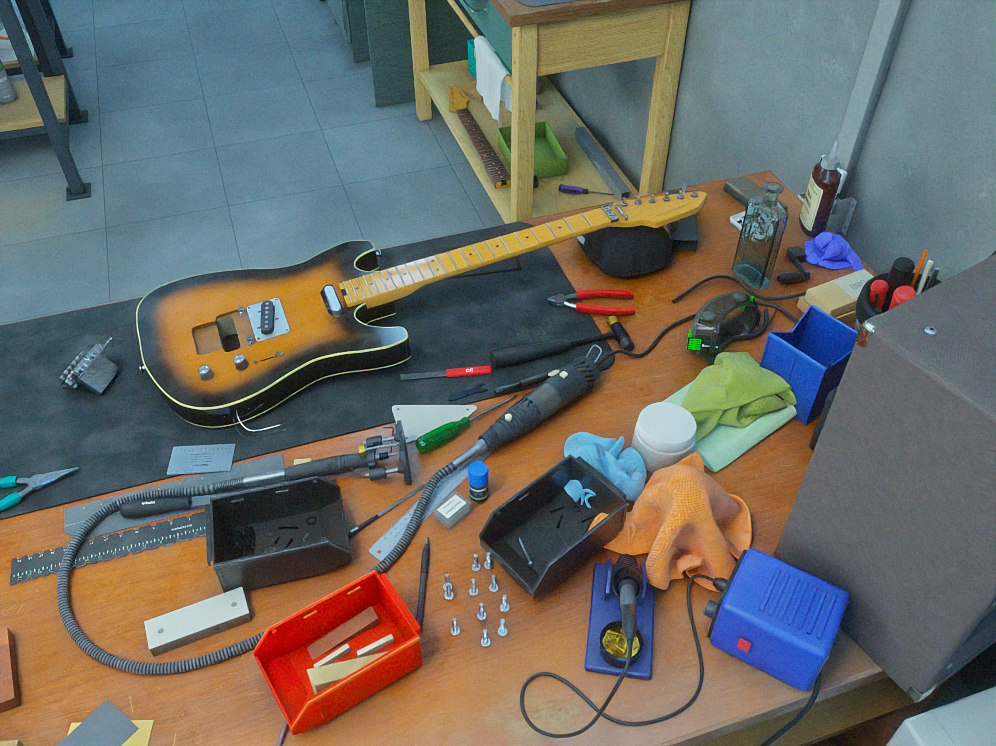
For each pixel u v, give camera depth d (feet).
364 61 12.613
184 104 11.763
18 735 3.369
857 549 3.329
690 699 3.456
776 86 6.584
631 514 3.866
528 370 4.712
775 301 5.115
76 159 10.820
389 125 11.385
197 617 3.636
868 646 3.501
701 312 4.720
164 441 4.371
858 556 3.340
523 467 4.263
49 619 3.706
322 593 3.785
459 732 3.367
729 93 7.205
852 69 5.769
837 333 4.436
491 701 3.451
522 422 4.308
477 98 10.469
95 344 4.614
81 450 4.333
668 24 7.530
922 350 2.783
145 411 4.512
